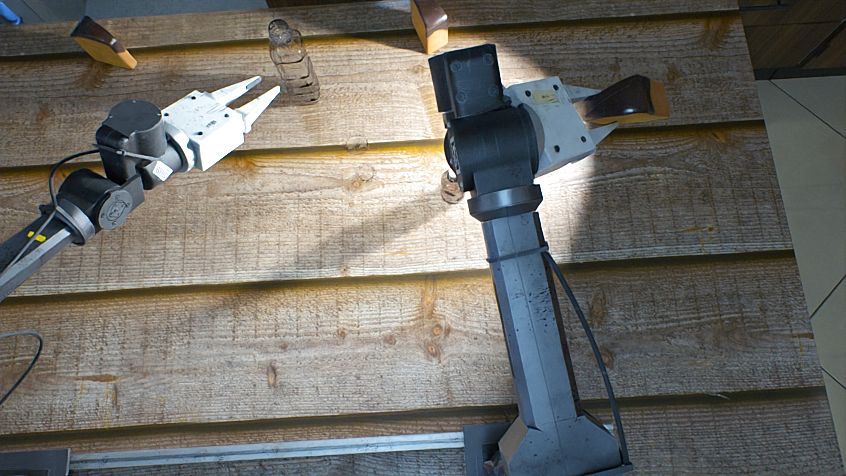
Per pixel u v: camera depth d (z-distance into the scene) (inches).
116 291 37.75
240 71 41.73
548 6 42.50
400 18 42.54
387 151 39.83
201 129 31.06
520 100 21.59
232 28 42.67
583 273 37.30
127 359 36.59
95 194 26.94
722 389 35.24
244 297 37.44
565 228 38.11
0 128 41.02
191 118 31.49
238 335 36.81
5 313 37.55
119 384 36.20
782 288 36.74
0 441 35.49
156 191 39.49
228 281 37.74
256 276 37.78
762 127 39.61
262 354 36.46
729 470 34.05
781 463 34.08
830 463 34.02
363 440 34.22
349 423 35.26
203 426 35.42
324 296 37.33
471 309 36.88
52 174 26.85
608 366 35.76
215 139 31.35
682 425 34.76
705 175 38.82
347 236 38.33
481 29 42.14
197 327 37.01
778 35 60.40
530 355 16.93
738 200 38.31
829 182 68.70
